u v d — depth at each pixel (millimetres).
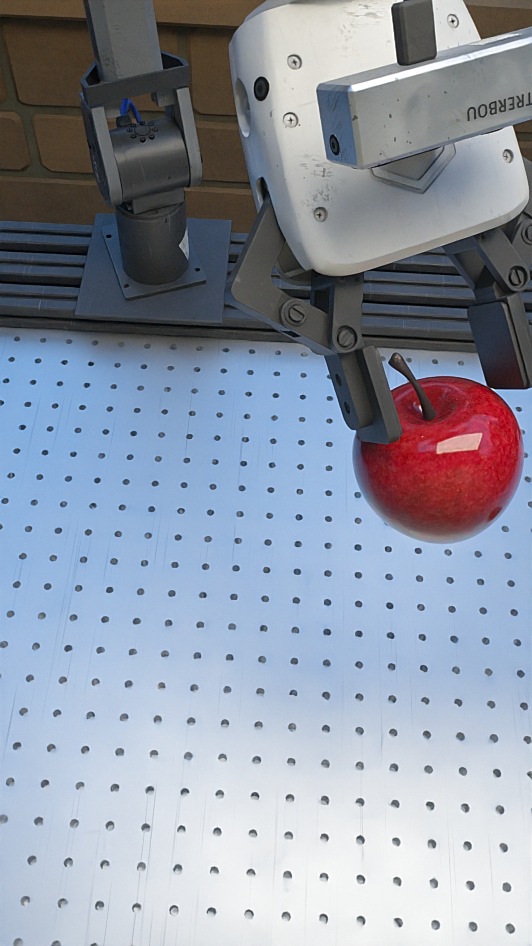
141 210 762
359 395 354
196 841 613
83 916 586
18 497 755
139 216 765
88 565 723
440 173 333
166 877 600
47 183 1594
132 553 729
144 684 671
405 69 270
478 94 279
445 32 330
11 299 833
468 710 667
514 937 586
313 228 322
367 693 672
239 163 1531
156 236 781
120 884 597
